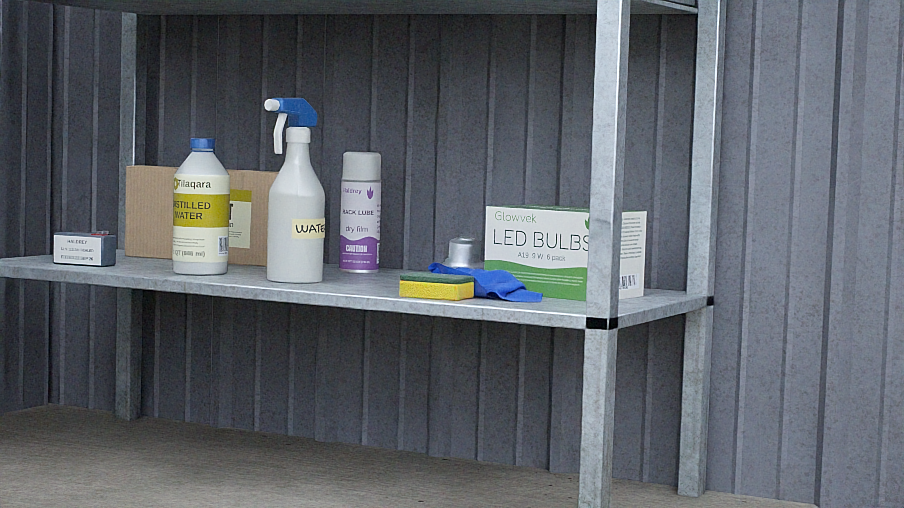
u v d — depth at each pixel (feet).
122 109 10.354
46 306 10.885
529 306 7.886
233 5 9.228
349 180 9.309
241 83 10.197
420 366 9.742
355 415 9.960
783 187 8.710
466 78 9.506
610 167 7.504
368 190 9.305
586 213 8.165
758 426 8.841
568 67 9.152
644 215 8.481
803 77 8.627
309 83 9.979
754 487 8.869
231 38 10.165
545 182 9.320
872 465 8.578
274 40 10.073
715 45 8.616
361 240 9.318
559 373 9.276
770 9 8.689
